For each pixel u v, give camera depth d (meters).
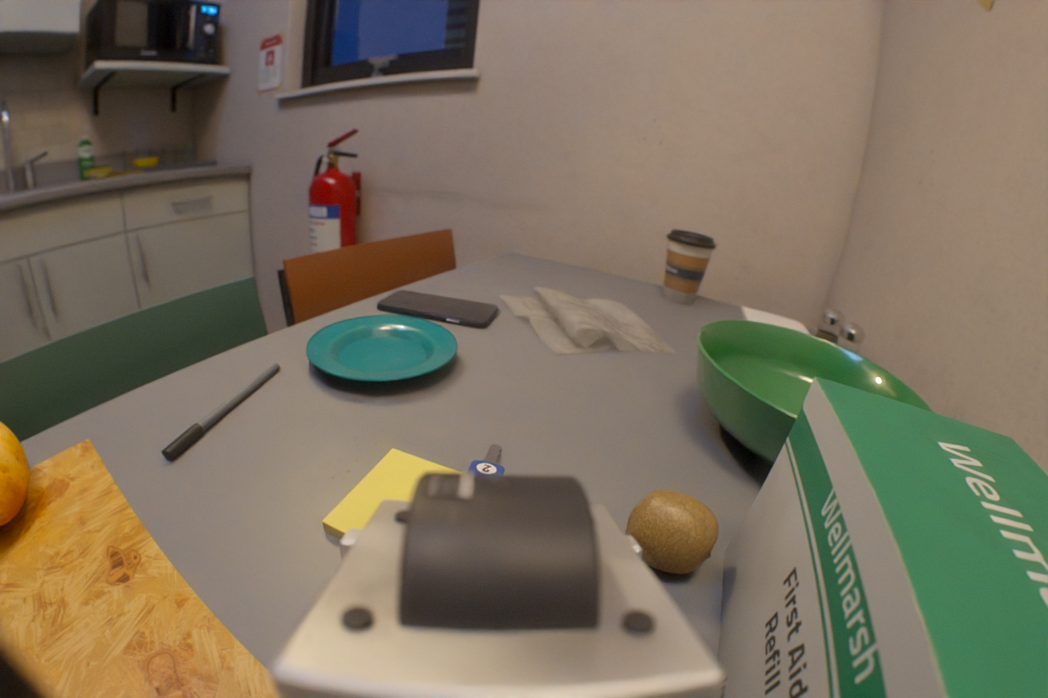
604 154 0.845
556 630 0.063
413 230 1.154
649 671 0.052
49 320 0.894
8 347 0.779
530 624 0.063
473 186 1.019
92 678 0.100
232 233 1.465
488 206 1.020
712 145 0.734
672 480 0.279
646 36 0.706
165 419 0.272
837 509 0.111
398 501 0.122
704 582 0.199
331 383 0.354
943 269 0.314
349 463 0.265
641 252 0.886
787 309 0.771
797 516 0.140
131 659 0.115
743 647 0.136
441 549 0.069
